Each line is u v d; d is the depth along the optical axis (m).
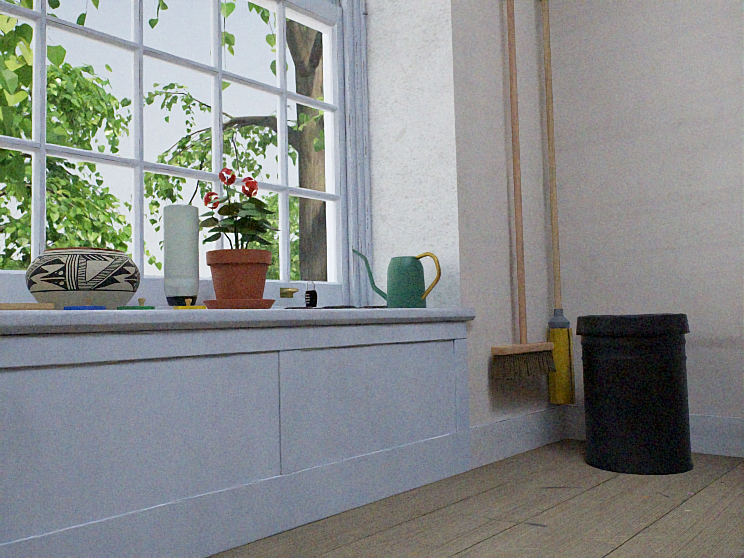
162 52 1.647
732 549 1.162
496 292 2.006
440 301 1.908
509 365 1.892
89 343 1.054
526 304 2.138
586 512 1.402
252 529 1.265
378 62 2.105
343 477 1.454
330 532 1.312
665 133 2.071
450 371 1.785
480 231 1.961
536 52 2.298
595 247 2.216
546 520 1.354
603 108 2.212
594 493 1.550
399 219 2.025
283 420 1.339
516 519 1.366
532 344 2.003
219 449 1.228
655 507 1.425
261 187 1.863
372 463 1.526
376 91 2.107
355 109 2.121
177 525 1.149
